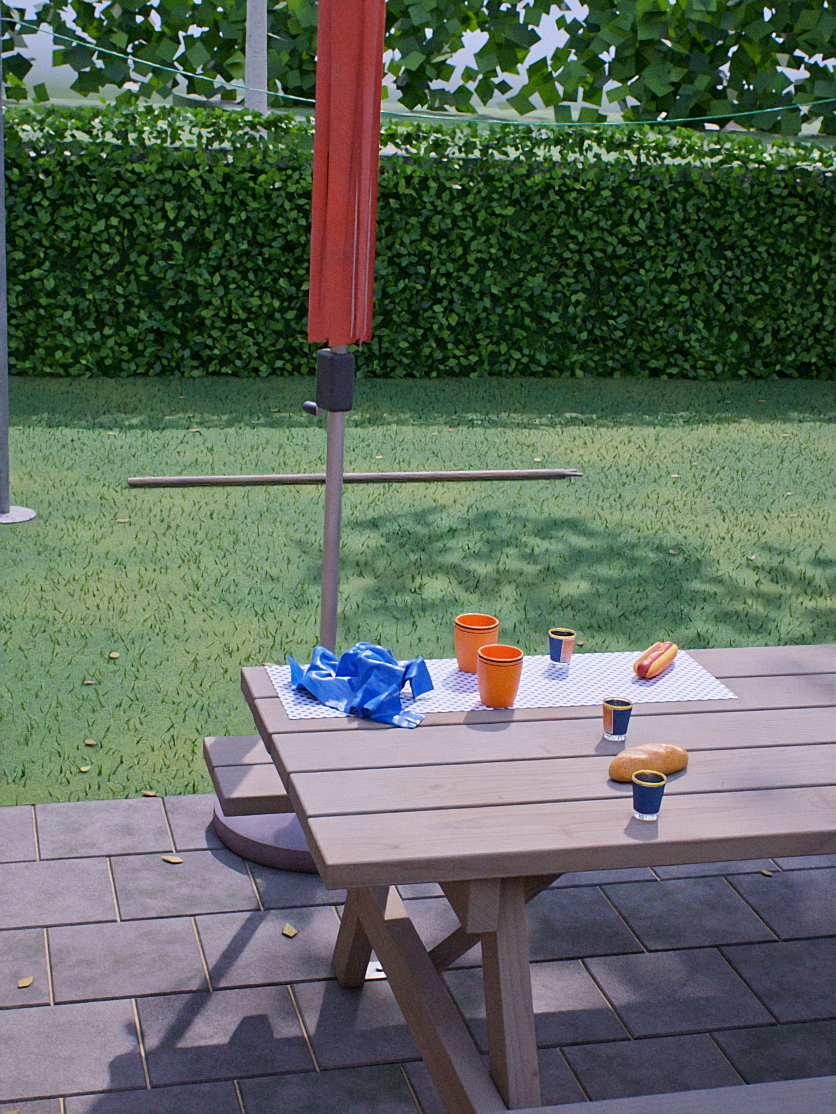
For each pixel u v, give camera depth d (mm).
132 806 4082
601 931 3614
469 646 2885
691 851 2338
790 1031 3274
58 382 9000
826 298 10169
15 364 9153
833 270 10152
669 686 2896
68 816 4012
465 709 2746
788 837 2371
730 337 10046
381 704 2672
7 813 4014
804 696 2888
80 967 3368
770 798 2477
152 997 3277
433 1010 2521
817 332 10269
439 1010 2522
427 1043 2523
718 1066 3150
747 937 3620
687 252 9918
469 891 2294
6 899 3615
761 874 3906
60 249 9041
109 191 9019
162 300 9175
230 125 9361
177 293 9186
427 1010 2523
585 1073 3105
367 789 2434
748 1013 3329
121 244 9047
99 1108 2930
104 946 3450
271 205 9163
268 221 9170
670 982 3425
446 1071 2424
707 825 2377
